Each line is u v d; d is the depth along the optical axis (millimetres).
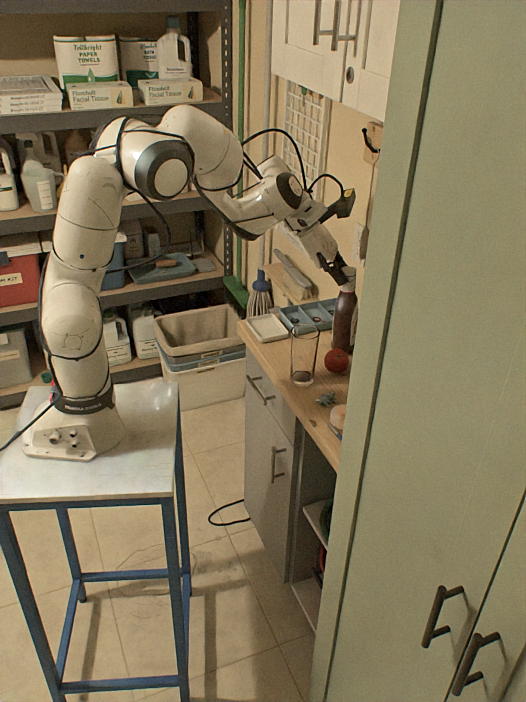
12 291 2540
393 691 1133
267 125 2077
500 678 797
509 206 632
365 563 1136
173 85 2342
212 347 2649
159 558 2158
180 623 1512
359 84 1093
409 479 928
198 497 2399
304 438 1598
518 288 643
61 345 1100
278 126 2093
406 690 1082
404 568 999
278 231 2273
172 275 2796
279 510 1853
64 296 1129
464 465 792
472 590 817
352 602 1232
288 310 1819
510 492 707
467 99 657
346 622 1283
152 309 2952
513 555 724
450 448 813
